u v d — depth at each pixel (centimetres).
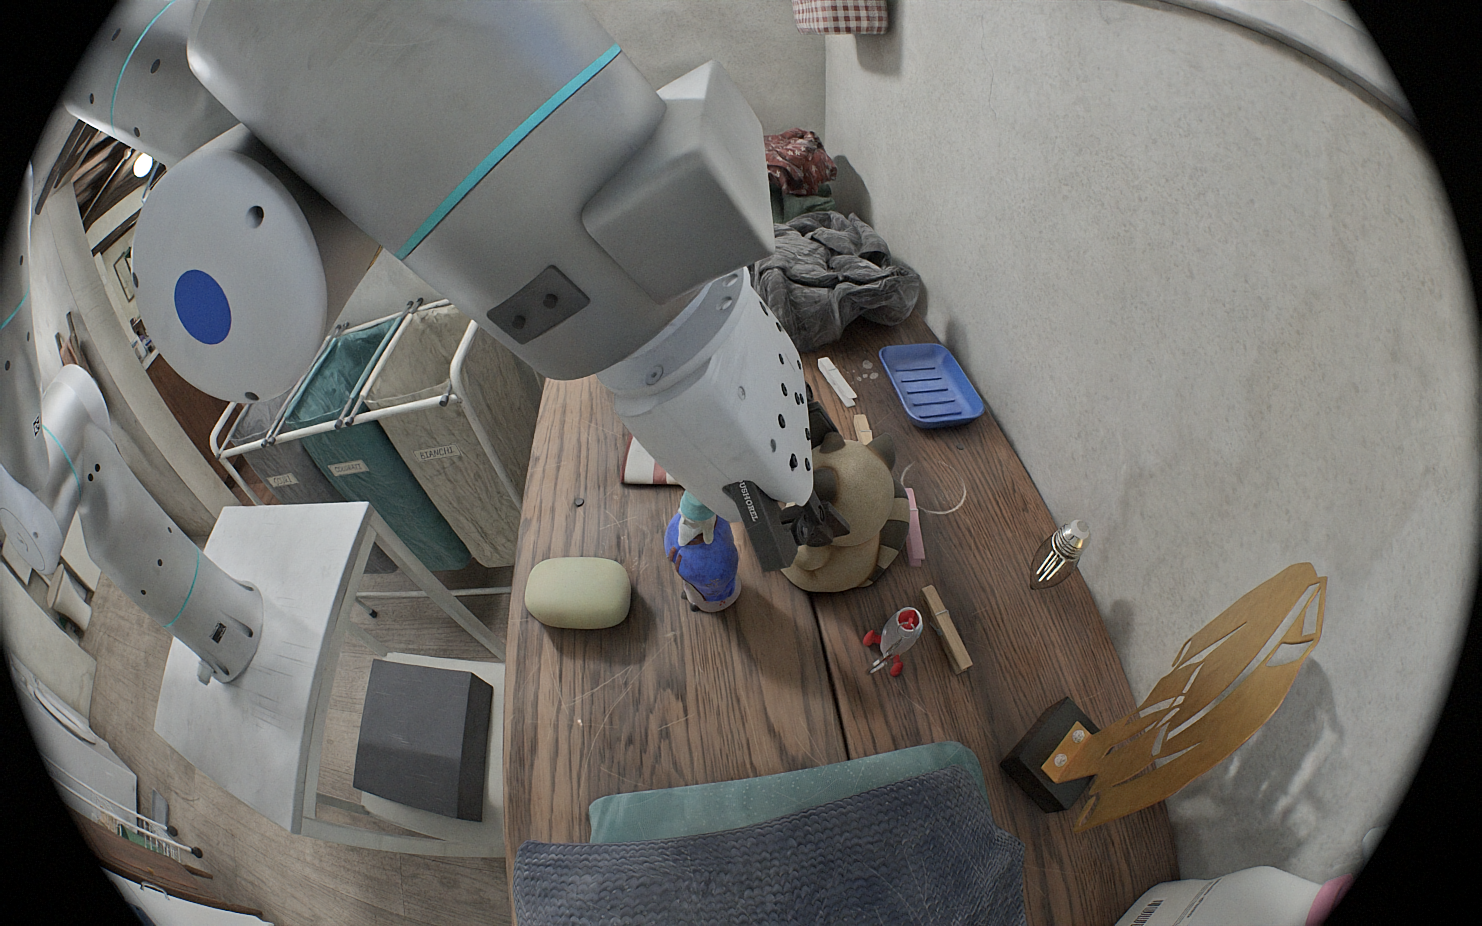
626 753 28.7
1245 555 17.8
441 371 104.7
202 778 64.2
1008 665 30.8
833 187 88.9
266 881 49.2
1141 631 27.7
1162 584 25.8
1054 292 35.9
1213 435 20.7
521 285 12.1
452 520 99.0
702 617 35.8
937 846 16.9
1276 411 15.1
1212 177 15.7
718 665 33.1
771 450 20.1
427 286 95.3
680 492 44.1
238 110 5.6
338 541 48.3
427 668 82.6
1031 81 29.0
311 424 72.7
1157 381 25.6
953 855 16.5
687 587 36.0
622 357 14.7
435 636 119.6
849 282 54.1
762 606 36.2
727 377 17.9
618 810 24.5
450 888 69.7
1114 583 31.5
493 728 83.8
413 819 66.5
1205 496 21.7
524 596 37.3
